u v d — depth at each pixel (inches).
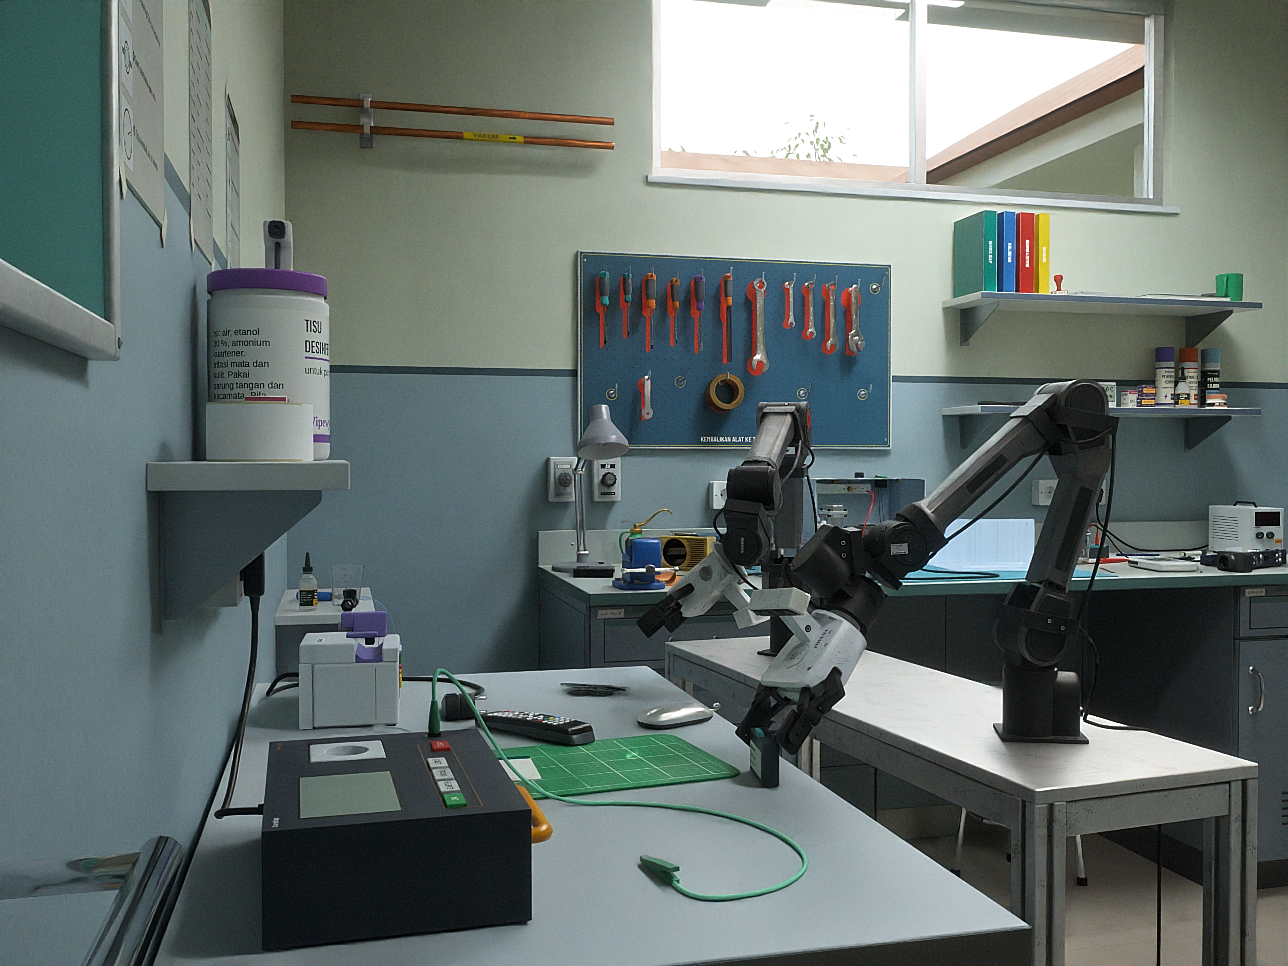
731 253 143.21
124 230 32.33
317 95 130.98
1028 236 144.11
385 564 133.84
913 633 147.63
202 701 49.99
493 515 136.75
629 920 37.12
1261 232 161.89
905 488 134.88
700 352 141.83
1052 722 56.99
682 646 85.21
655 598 110.65
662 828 46.32
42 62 21.47
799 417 78.17
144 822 35.07
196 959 34.23
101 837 28.77
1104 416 56.24
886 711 63.40
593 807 49.10
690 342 141.50
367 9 132.11
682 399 141.40
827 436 146.08
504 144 136.18
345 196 131.95
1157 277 157.98
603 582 118.58
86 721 27.15
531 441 137.66
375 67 132.46
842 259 146.78
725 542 67.51
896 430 149.06
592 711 67.66
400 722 64.85
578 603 114.68
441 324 134.84
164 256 39.76
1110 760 53.15
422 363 134.41
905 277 148.94
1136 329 157.35
